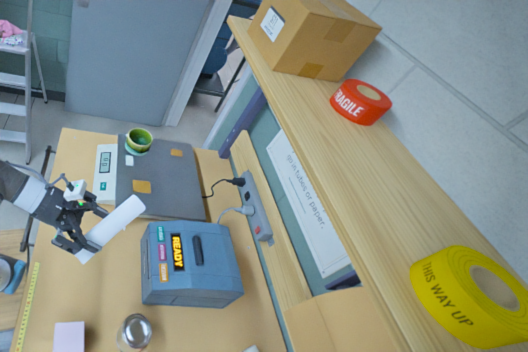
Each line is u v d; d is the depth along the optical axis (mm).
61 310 796
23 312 774
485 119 517
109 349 759
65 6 2137
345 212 446
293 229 922
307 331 497
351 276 510
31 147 2282
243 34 848
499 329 314
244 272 987
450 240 454
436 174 576
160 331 813
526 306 334
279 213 996
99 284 862
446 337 342
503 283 350
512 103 487
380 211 464
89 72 2357
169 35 2137
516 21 497
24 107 2014
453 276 341
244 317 887
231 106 1434
